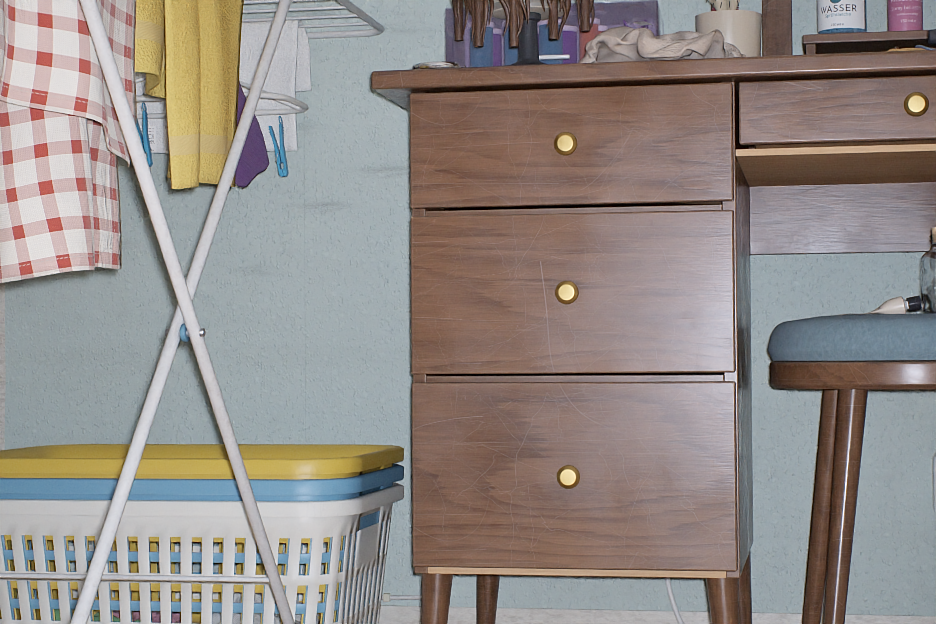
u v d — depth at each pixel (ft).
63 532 7.498
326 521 7.334
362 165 8.669
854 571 8.194
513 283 6.970
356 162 8.674
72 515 7.483
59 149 5.373
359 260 8.661
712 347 6.822
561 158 6.946
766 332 8.292
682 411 6.838
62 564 7.511
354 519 7.518
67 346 8.931
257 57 8.453
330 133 8.702
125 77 5.727
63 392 8.929
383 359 8.628
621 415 6.881
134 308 8.869
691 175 6.851
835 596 6.782
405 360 8.608
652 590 8.363
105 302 8.898
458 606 8.533
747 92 6.818
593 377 6.963
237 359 8.764
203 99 6.609
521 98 6.981
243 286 8.767
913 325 6.640
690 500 6.825
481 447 6.980
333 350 8.675
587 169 6.926
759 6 8.331
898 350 6.634
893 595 8.159
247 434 8.747
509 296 6.972
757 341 8.298
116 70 5.092
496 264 6.984
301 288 8.712
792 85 6.788
